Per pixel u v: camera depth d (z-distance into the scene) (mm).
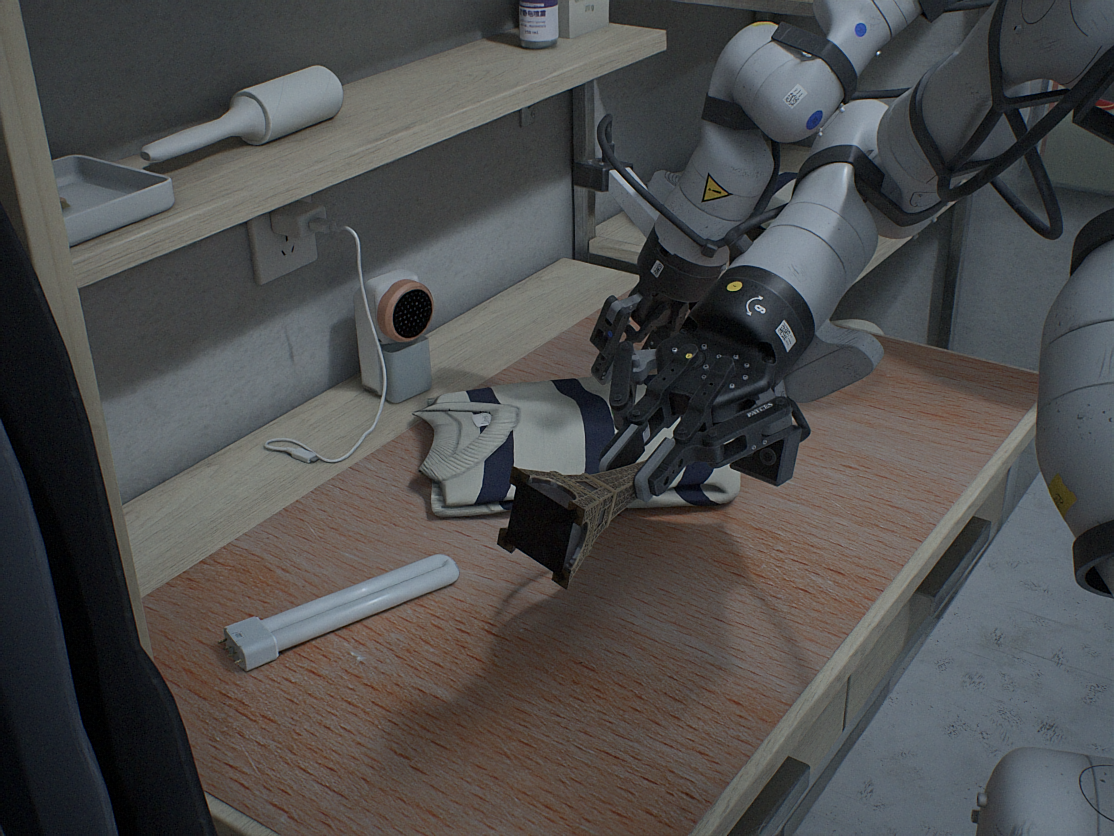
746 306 860
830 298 896
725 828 956
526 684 1074
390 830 940
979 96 757
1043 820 503
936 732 1019
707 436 821
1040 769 521
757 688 1064
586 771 987
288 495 1337
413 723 1036
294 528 1280
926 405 1468
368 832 939
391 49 1486
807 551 1228
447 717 1042
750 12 2154
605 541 1250
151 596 1189
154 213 1087
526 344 1629
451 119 1333
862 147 950
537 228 1812
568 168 1837
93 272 1026
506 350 1616
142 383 1316
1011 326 2169
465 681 1079
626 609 1158
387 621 1150
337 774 990
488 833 936
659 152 2029
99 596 664
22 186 638
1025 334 2161
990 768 984
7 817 717
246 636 1098
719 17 2075
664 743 1011
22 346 622
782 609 1153
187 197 1128
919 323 2261
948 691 1060
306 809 959
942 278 2204
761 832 1047
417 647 1118
